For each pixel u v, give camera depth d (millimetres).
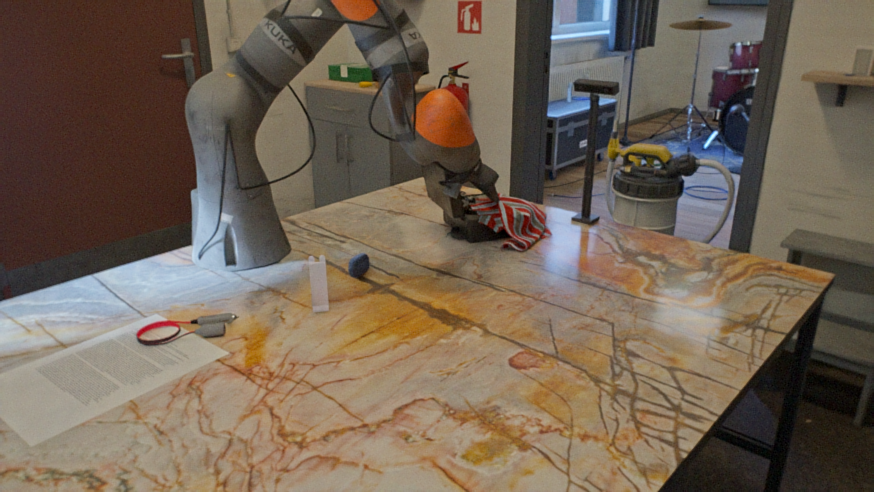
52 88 2706
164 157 3134
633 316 1340
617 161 5418
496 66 3161
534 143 3236
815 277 1514
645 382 1117
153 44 2969
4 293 2755
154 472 916
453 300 1414
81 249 2947
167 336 1246
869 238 2318
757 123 2446
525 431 995
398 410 1047
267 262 1594
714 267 1571
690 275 1529
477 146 1539
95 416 1037
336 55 3763
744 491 1873
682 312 1356
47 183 2778
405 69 1422
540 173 3372
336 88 3453
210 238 1546
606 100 5266
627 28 5812
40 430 1004
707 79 7113
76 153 2835
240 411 1047
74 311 1376
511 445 965
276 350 1223
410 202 2062
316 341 1253
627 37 5838
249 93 1495
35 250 2805
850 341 2159
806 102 2331
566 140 4799
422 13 3372
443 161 1516
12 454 953
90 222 2948
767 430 2129
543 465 924
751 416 2199
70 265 2927
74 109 2788
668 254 1649
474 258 1633
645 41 6184
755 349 1216
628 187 2628
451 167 1542
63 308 1390
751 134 2470
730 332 1276
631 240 1742
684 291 1449
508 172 3289
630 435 985
